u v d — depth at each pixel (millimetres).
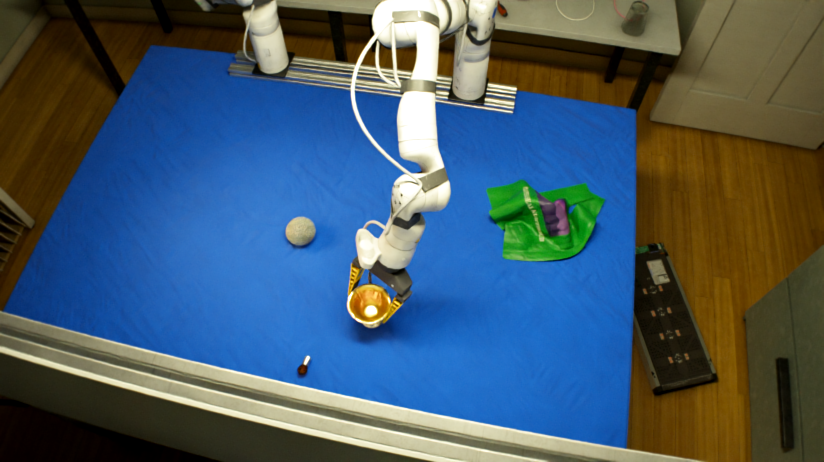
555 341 1314
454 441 568
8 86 2977
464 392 1263
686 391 2106
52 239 1473
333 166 1563
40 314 1369
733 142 2670
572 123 1619
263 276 1409
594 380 1267
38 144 2762
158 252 1447
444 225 1467
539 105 1653
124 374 596
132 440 2025
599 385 1261
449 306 1361
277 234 1465
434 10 1023
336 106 1666
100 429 1793
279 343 1326
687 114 2640
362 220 1479
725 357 2164
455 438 569
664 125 2724
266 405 579
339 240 1453
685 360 2119
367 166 1560
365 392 1267
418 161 1057
